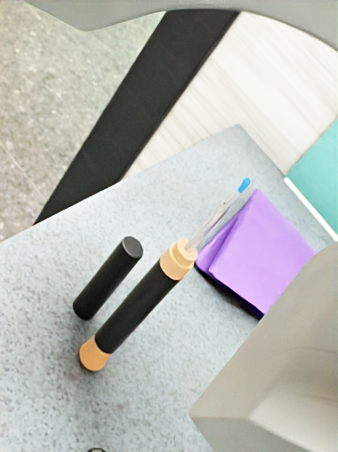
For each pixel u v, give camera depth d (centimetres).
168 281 27.8
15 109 191.8
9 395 29.3
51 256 36.1
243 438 10.6
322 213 58.5
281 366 11.0
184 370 37.0
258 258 45.2
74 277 36.2
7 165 175.1
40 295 34.0
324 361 10.5
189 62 60.7
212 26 58.2
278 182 58.4
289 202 57.3
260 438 10.0
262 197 51.2
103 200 41.9
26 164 180.0
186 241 27.7
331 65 54.4
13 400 29.2
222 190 51.6
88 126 209.0
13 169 175.5
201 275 43.3
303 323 12.1
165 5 6.7
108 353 31.6
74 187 74.1
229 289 43.6
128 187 44.4
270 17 5.8
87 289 33.7
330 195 57.5
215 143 55.7
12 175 173.9
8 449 27.6
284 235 49.5
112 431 31.4
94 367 32.4
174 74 62.0
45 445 28.8
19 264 34.4
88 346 32.1
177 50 61.0
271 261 45.8
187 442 33.8
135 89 65.1
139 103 65.4
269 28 56.4
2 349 30.5
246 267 43.8
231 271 42.4
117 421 32.0
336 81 54.6
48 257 36.0
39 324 32.8
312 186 58.2
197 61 60.2
